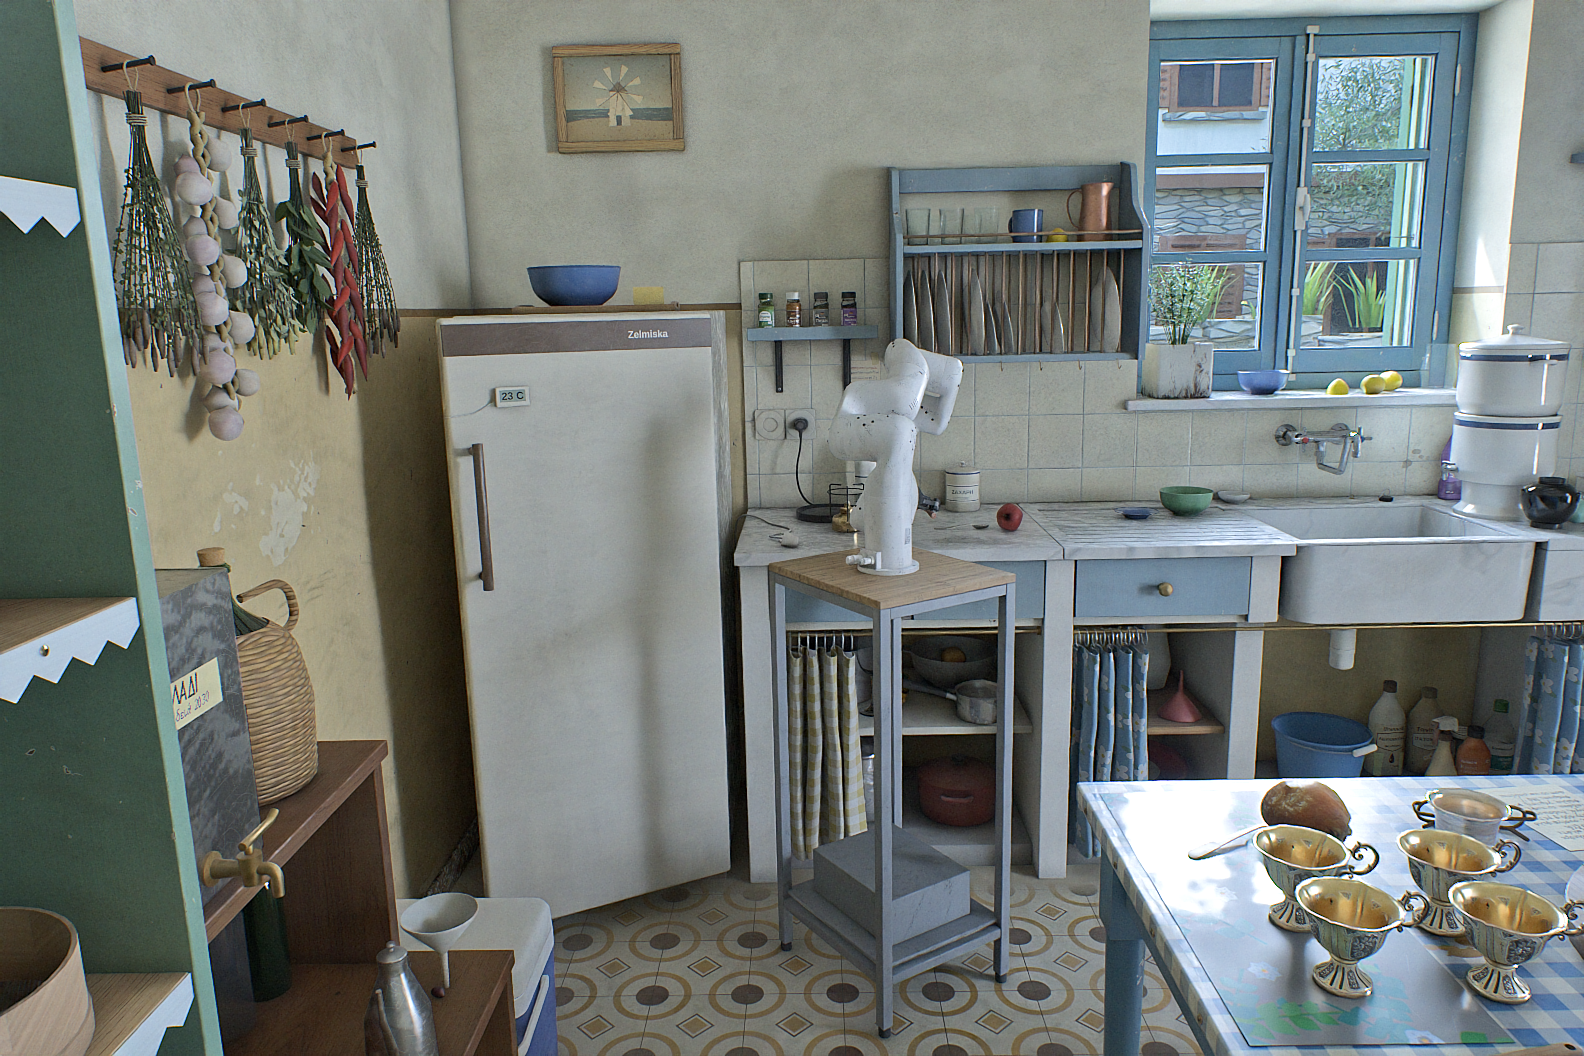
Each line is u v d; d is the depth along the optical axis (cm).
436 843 265.6
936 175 292.1
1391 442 306.3
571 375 227.0
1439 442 306.2
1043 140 292.2
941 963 219.9
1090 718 263.2
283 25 195.8
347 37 223.1
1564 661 258.7
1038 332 301.3
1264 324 324.6
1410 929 114.8
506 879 238.7
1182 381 305.0
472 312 302.1
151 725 90.7
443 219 279.6
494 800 234.5
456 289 288.8
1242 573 256.2
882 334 301.9
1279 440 305.6
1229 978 107.0
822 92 290.4
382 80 241.1
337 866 163.0
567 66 287.8
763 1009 224.3
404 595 248.1
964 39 287.4
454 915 161.5
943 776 290.1
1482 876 111.3
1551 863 127.4
